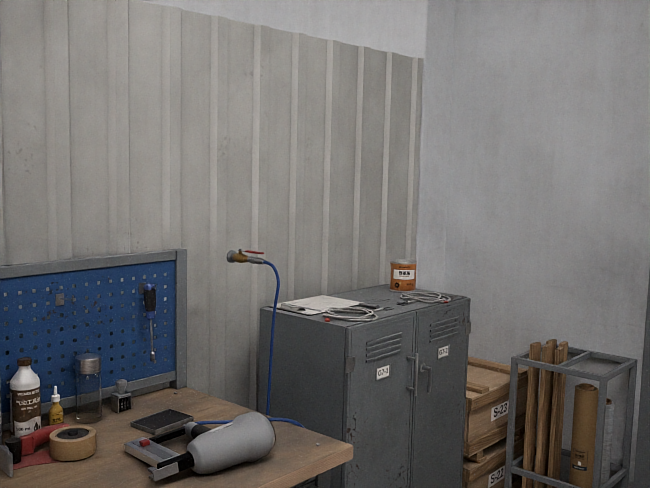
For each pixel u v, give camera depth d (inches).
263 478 66.63
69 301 79.32
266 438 68.87
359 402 95.36
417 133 135.62
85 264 80.13
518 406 131.69
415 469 107.15
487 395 121.08
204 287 101.61
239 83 102.95
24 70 79.72
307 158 114.89
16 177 80.16
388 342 98.75
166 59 92.94
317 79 114.94
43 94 81.59
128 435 75.95
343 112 120.37
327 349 94.88
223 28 98.99
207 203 100.62
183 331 90.95
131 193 91.35
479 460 120.95
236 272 105.84
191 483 65.25
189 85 96.49
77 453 69.08
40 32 80.67
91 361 78.31
